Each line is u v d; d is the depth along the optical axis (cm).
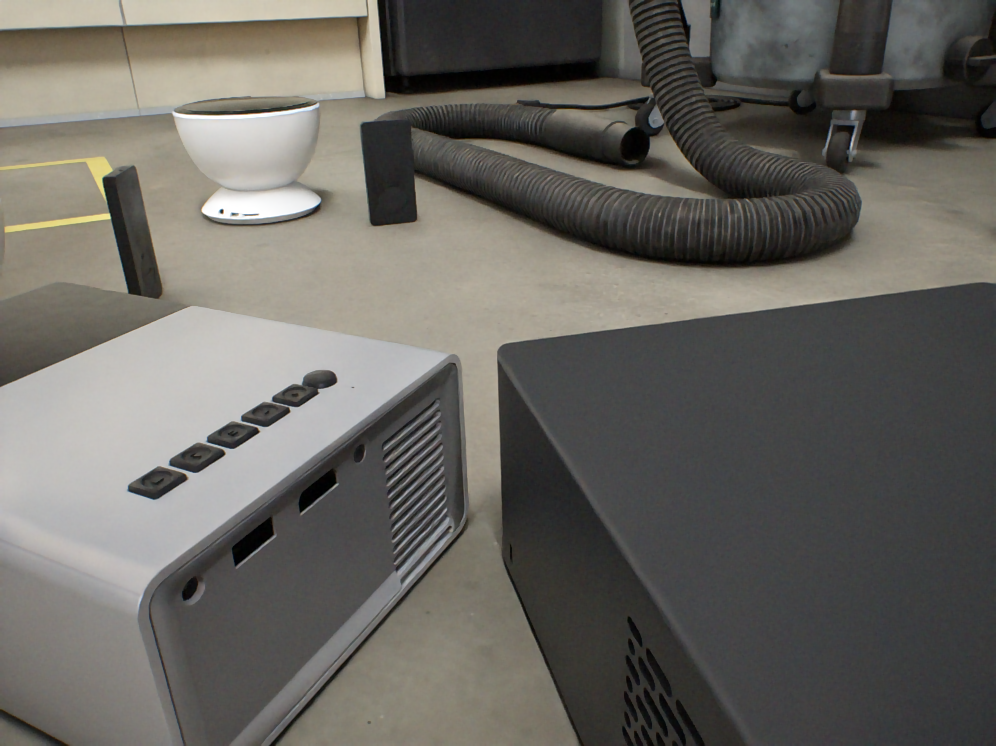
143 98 147.6
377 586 26.6
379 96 161.7
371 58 159.1
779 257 59.7
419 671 25.1
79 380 26.7
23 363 28.1
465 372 44.7
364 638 26.0
